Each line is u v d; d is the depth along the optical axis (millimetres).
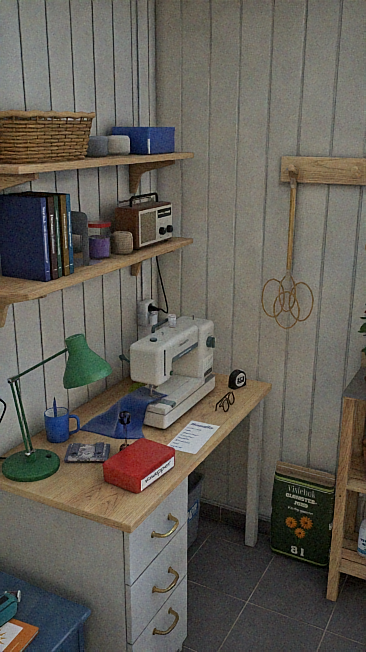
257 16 2182
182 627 2074
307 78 2161
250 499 2615
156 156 2089
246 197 2381
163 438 2050
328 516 2472
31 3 1784
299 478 2491
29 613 1692
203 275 2559
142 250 2182
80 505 1688
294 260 2360
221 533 2767
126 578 1697
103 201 2235
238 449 2710
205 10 2261
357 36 2052
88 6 2007
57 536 1779
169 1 2314
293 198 2245
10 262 1780
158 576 1847
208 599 2382
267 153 2302
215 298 2562
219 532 2773
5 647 1564
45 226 1703
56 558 1807
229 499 2805
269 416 2594
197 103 2371
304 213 2294
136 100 2328
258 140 2300
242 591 2423
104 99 2153
